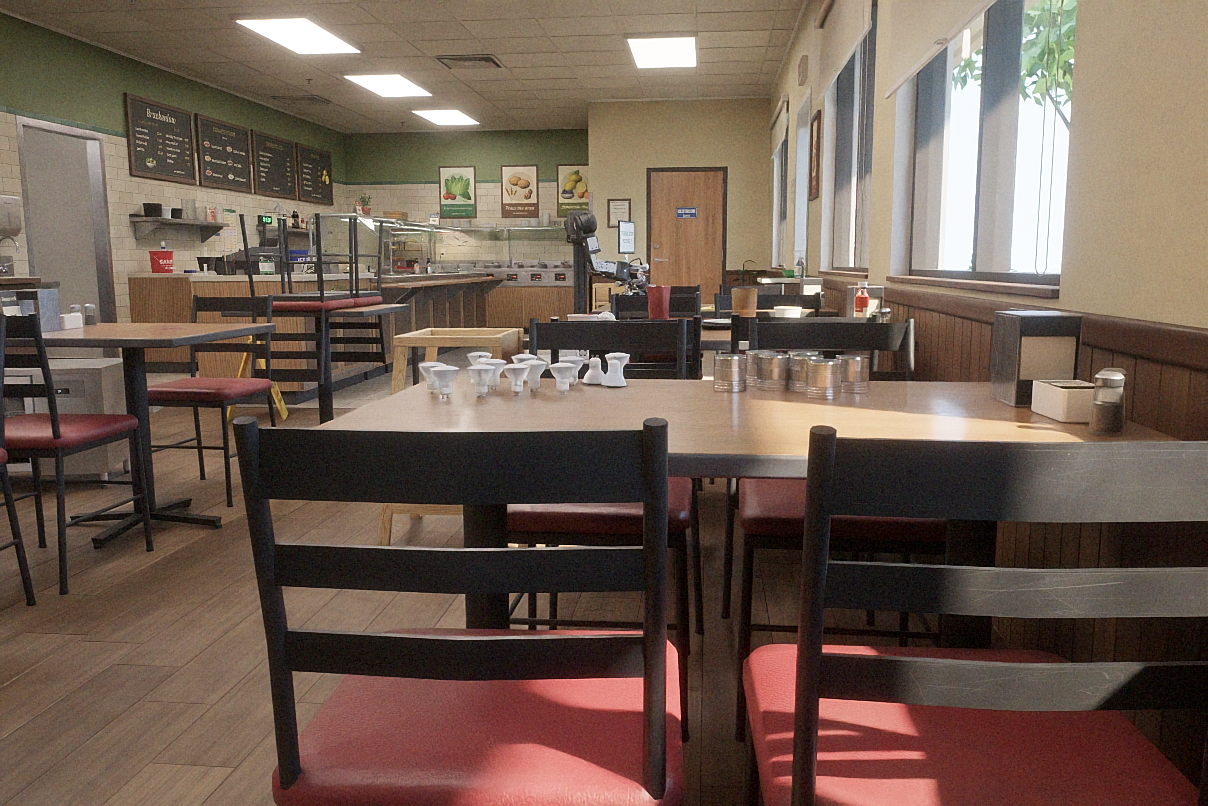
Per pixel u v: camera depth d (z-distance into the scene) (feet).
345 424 4.639
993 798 2.916
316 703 7.028
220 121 33.296
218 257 30.494
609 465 2.716
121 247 27.929
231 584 9.643
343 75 30.741
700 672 7.520
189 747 6.393
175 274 28.060
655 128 36.327
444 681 3.718
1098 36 5.657
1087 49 5.820
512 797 3.024
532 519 6.344
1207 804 2.780
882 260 12.575
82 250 27.712
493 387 5.992
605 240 37.122
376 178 45.032
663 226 36.789
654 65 29.360
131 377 11.466
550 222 44.436
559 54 28.464
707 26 25.163
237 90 34.067
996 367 5.337
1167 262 4.780
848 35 15.198
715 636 8.242
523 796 3.024
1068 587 2.600
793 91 26.151
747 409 5.046
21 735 6.567
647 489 2.729
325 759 3.164
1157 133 4.900
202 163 32.141
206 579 9.801
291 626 8.517
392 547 2.848
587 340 7.625
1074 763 3.095
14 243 22.656
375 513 12.360
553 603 8.194
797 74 25.012
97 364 13.837
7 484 8.765
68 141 27.297
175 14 23.683
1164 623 4.739
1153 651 4.852
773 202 33.724
